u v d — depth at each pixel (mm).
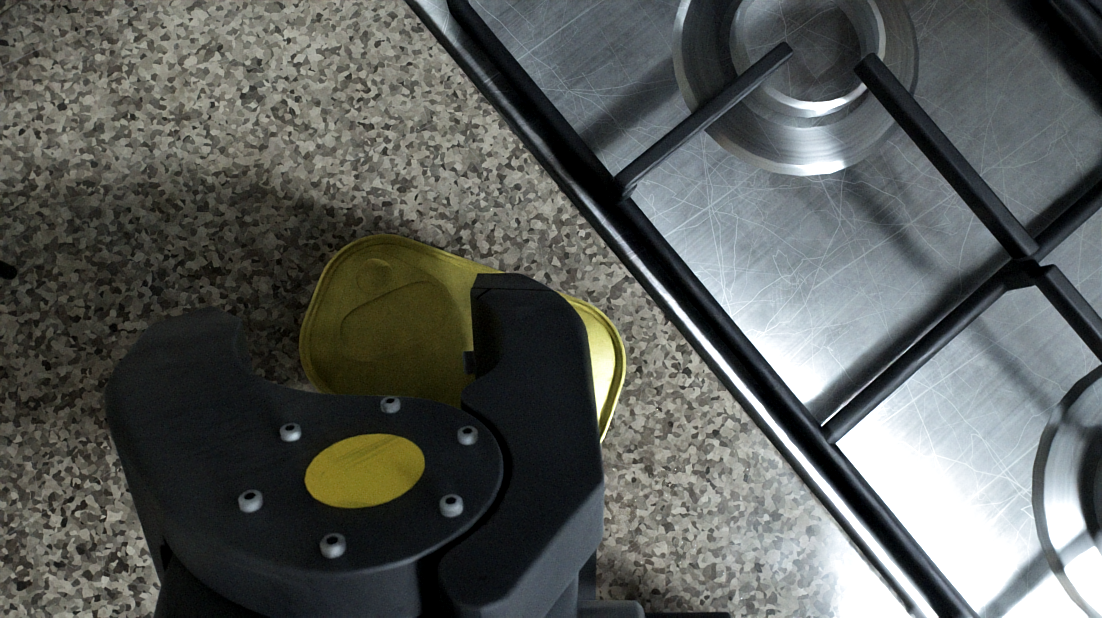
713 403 336
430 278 250
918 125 337
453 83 342
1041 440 369
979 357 372
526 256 337
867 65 338
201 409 135
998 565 363
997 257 377
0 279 322
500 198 339
